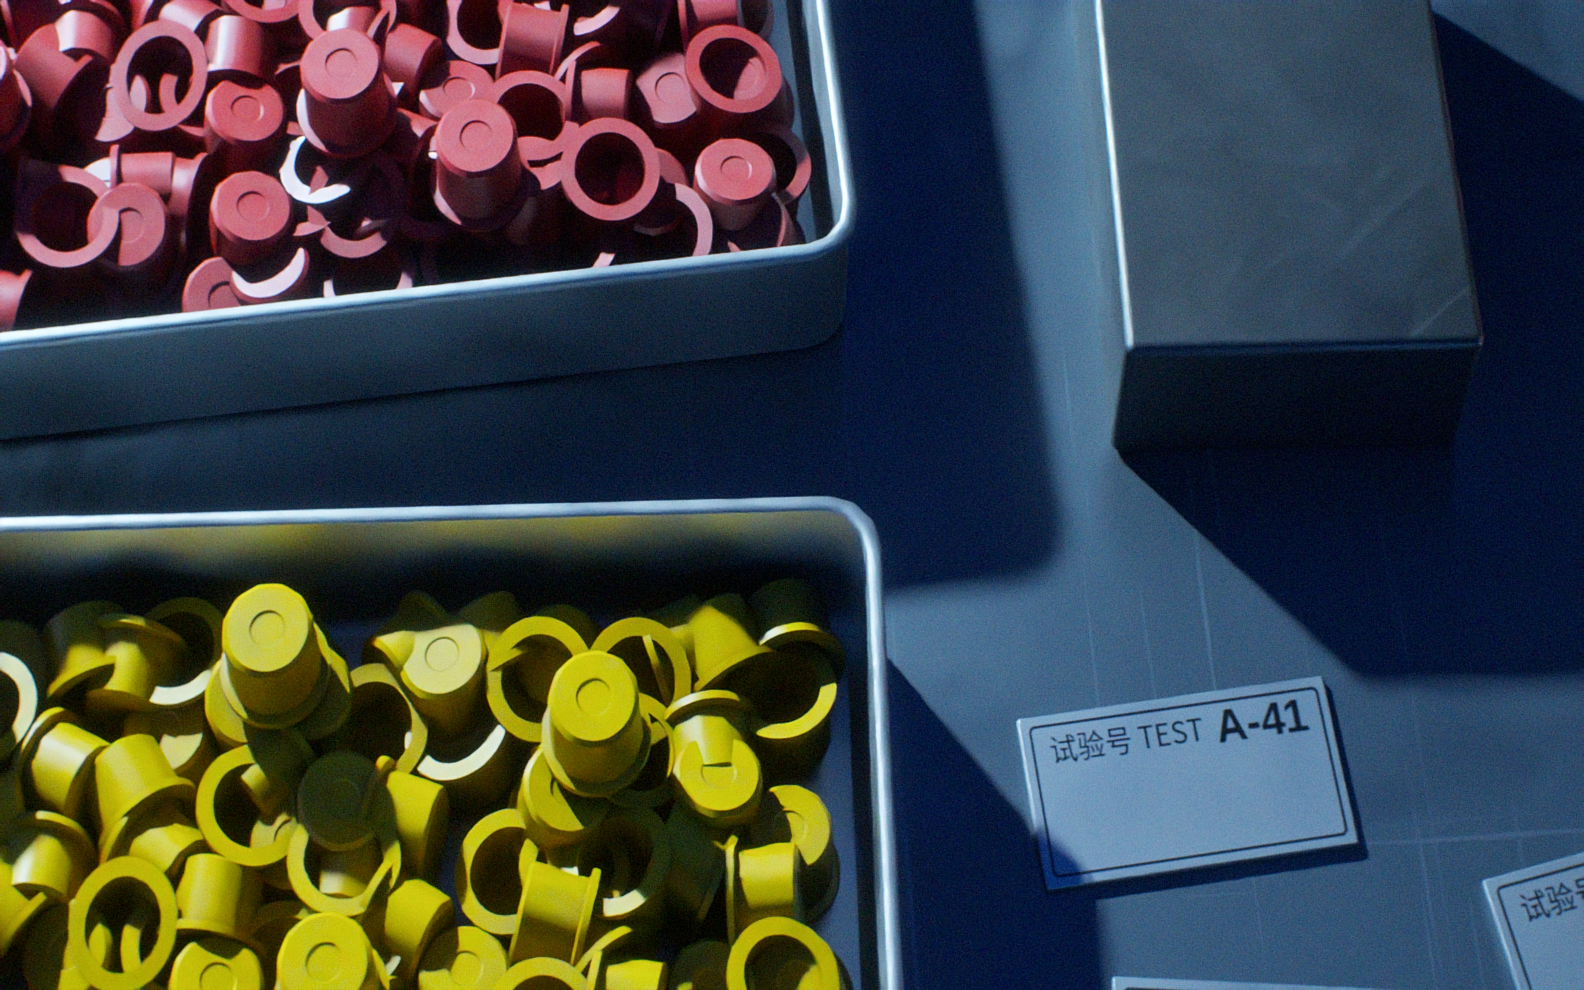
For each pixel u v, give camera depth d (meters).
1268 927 0.563
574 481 0.603
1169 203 0.598
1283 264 0.592
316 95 0.600
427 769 0.557
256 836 0.549
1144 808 0.572
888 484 0.604
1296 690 0.583
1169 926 0.563
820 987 0.537
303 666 0.546
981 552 0.598
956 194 0.636
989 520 0.601
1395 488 0.606
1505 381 0.618
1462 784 0.577
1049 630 0.590
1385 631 0.591
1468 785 0.577
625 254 0.609
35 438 0.605
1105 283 0.610
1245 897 0.566
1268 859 0.569
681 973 0.539
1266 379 0.591
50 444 0.605
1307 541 0.600
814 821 0.553
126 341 0.585
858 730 0.578
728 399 0.612
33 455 0.604
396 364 0.602
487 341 0.600
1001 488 0.604
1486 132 0.646
